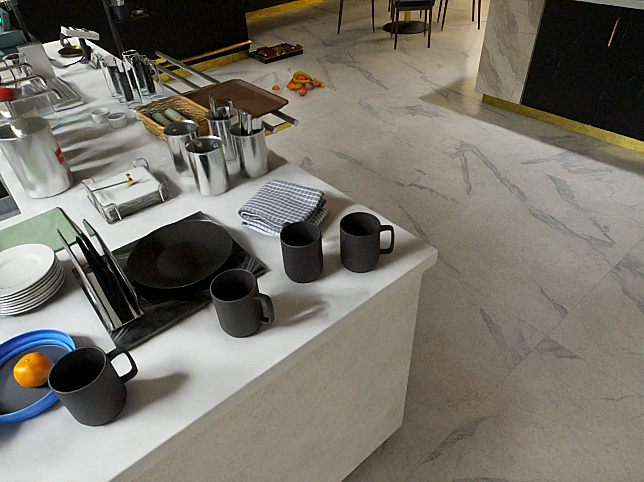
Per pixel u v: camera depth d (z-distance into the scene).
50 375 0.678
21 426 0.731
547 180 2.808
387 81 4.245
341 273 0.969
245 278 0.851
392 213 2.625
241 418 0.850
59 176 1.263
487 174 2.898
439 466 1.510
